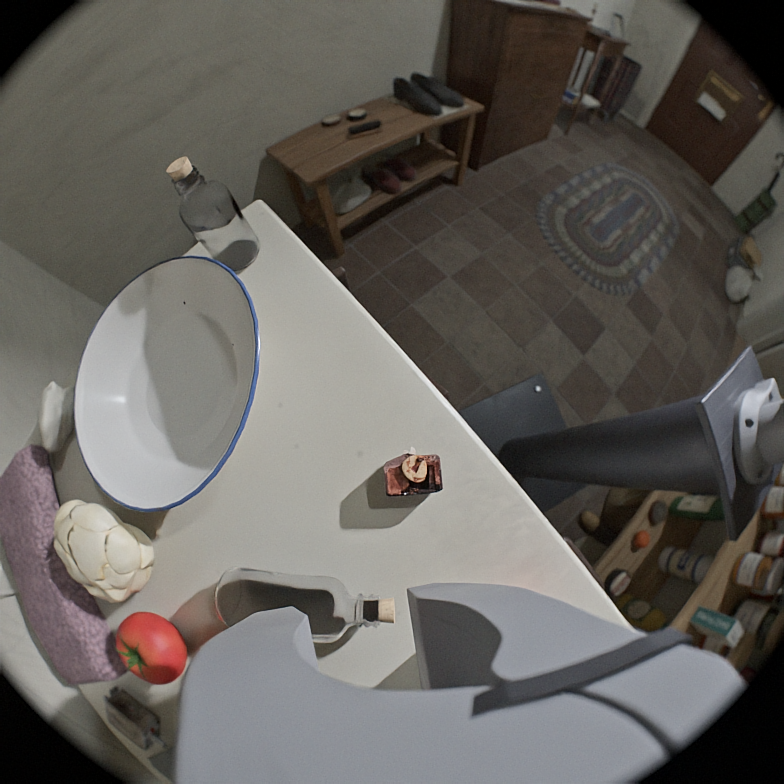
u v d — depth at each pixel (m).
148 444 0.176
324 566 0.160
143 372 0.195
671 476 0.258
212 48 0.450
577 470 0.490
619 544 0.588
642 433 0.321
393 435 0.180
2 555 0.162
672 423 0.267
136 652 0.104
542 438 0.682
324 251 1.240
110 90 0.360
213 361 0.195
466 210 1.263
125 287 0.174
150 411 0.188
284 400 0.190
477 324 1.102
